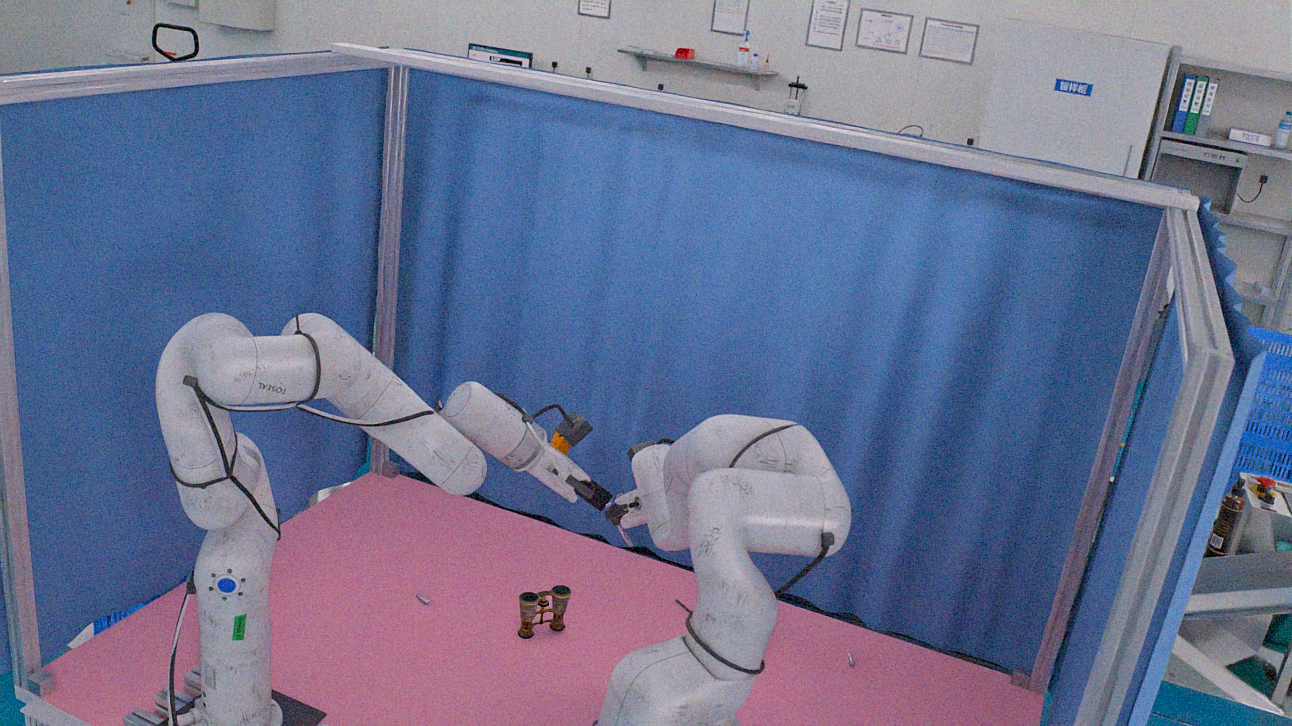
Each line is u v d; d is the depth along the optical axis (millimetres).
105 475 1761
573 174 2094
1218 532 2349
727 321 2044
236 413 2031
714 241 2030
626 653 1927
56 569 1700
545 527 2303
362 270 2245
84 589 1781
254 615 1486
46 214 1535
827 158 1908
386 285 2283
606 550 2246
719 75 7366
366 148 2159
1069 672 1763
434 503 2341
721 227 2013
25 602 1604
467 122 2160
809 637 2038
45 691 1631
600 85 1977
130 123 1629
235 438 1443
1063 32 6061
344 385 1397
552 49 7777
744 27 7207
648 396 2152
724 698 1165
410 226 2292
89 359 1682
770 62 7211
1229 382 954
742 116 1705
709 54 7354
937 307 1899
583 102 2047
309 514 2235
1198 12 6176
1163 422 1330
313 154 2026
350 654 1830
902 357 1942
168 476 1865
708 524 1115
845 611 2133
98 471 1750
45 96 1426
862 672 1954
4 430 1494
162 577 1911
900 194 1876
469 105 2148
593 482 1761
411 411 1497
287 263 2030
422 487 2400
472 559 2153
